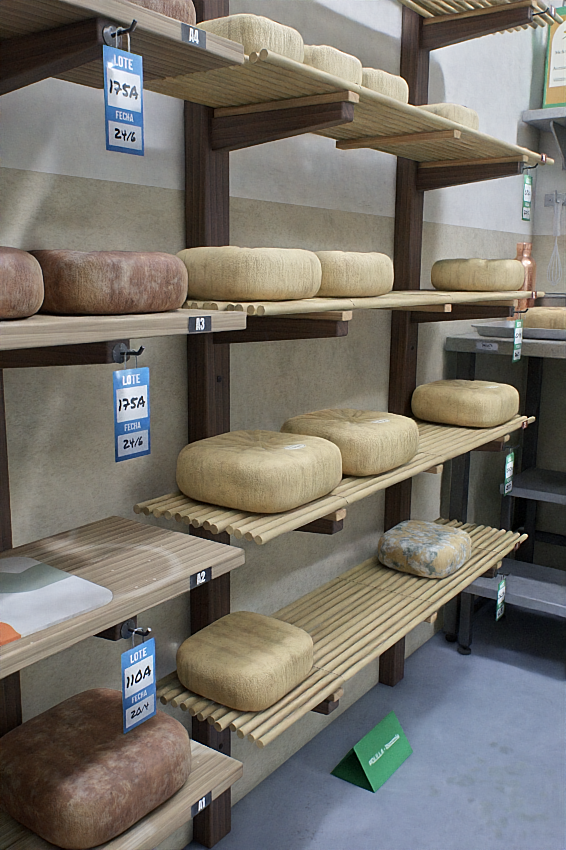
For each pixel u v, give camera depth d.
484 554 1.923
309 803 1.632
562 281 2.671
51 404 1.130
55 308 0.864
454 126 1.423
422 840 1.529
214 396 1.352
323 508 1.211
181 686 1.290
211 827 1.491
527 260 2.406
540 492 2.355
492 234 2.407
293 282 1.130
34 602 0.865
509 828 1.565
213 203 1.293
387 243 1.879
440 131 1.436
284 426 1.461
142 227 1.234
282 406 1.602
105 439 1.222
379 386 1.929
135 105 0.791
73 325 0.773
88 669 1.249
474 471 2.514
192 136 1.271
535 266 2.415
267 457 1.161
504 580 1.913
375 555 1.893
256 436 1.318
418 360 2.089
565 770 1.749
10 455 1.084
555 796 1.662
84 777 0.942
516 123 2.462
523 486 2.403
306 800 1.641
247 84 1.101
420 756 1.794
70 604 0.860
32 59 0.821
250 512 1.186
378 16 1.728
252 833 1.543
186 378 1.357
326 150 1.624
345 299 1.212
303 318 1.222
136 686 0.891
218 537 1.406
